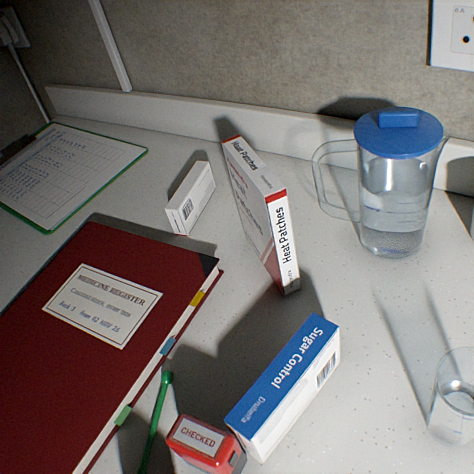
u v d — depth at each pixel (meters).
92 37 0.714
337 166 0.594
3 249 0.630
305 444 0.352
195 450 0.308
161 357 0.441
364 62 0.483
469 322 0.393
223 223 0.563
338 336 0.362
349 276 0.463
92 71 0.782
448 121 0.473
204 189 0.584
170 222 0.552
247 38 0.550
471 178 0.482
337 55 0.497
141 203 0.631
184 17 0.580
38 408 0.402
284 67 0.551
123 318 0.459
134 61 0.701
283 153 0.632
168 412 0.399
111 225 0.611
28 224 0.656
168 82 0.692
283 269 0.433
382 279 0.450
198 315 0.471
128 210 0.626
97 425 0.378
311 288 0.463
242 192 0.441
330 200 0.550
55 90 0.859
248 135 0.647
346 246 0.493
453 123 0.471
